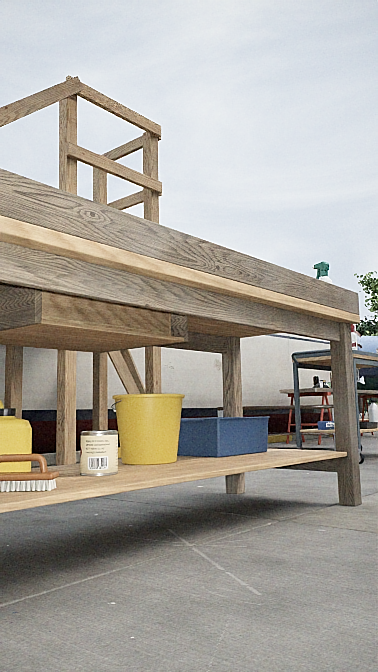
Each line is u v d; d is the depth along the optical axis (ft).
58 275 4.264
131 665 2.932
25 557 5.194
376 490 8.979
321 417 21.376
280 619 3.522
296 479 10.555
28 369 14.281
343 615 3.577
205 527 6.328
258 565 4.741
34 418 14.779
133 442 6.290
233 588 4.143
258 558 4.964
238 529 6.187
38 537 6.024
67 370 11.614
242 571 4.573
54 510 7.697
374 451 17.215
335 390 7.833
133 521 6.771
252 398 22.213
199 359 19.322
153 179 14.054
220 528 6.258
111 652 3.094
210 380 19.881
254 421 7.664
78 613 3.704
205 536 5.873
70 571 4.690
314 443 21.830
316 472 11.681
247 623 3.465
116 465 5.375
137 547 5.459
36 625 3.519
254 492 8.966
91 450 5.265
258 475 11.317
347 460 7.635
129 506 7.868
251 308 6.229
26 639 3.308
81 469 5.321
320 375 26.902
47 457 14.574
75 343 6.154
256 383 22.204
